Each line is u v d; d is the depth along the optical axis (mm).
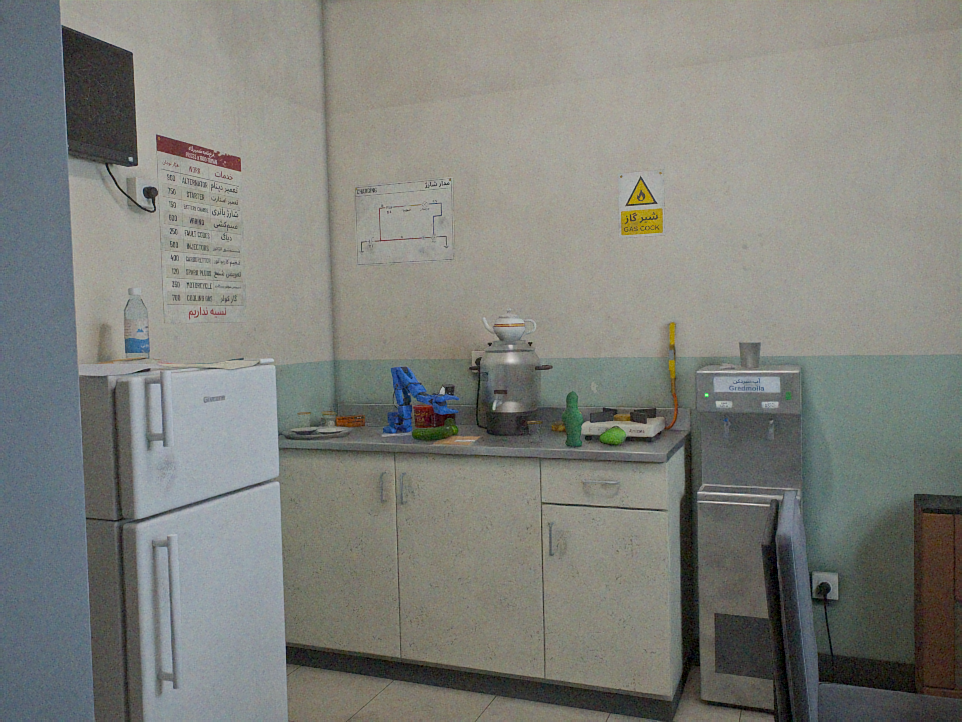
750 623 2692
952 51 2686
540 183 3220
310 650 3157
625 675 2663
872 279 2806
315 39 3493
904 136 2749
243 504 2125
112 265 2471
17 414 356
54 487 373
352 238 3542
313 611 3096
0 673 348
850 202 2819
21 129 359
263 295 3148
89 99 2275
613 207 3119
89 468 1838
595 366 3176
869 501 2844
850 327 2838
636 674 2650
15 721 355
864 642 2873
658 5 3020
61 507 377
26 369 360
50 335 372
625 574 2646
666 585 2599
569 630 2726
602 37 3102
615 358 3145
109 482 1818
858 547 2864
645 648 2634
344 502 3021
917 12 2717
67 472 380
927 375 2759
